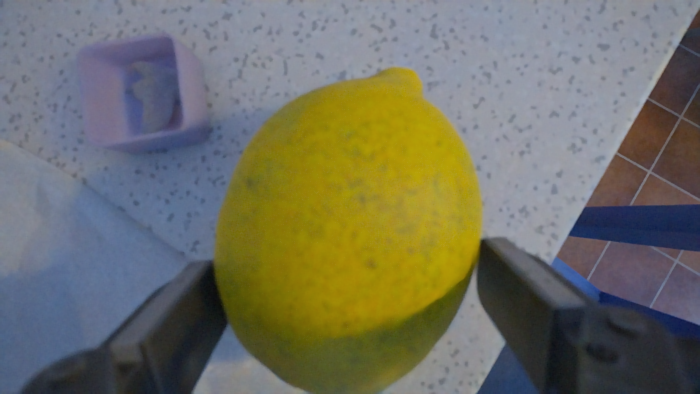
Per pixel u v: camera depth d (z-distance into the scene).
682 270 1.011
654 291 1.010
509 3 0.141
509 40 0.141
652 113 1.037
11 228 0.142
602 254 1.020
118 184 0.143
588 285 0.884
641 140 1.033
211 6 0.145
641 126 1.036
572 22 0.140
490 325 0.135
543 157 0.138
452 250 0.076
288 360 0.075
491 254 0.090
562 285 0.070
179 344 0.073
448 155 0.078
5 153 0.144
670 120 1.034
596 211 0.488
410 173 0.072
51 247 0.141
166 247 0.140
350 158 0.070
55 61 0.146
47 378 0.051
